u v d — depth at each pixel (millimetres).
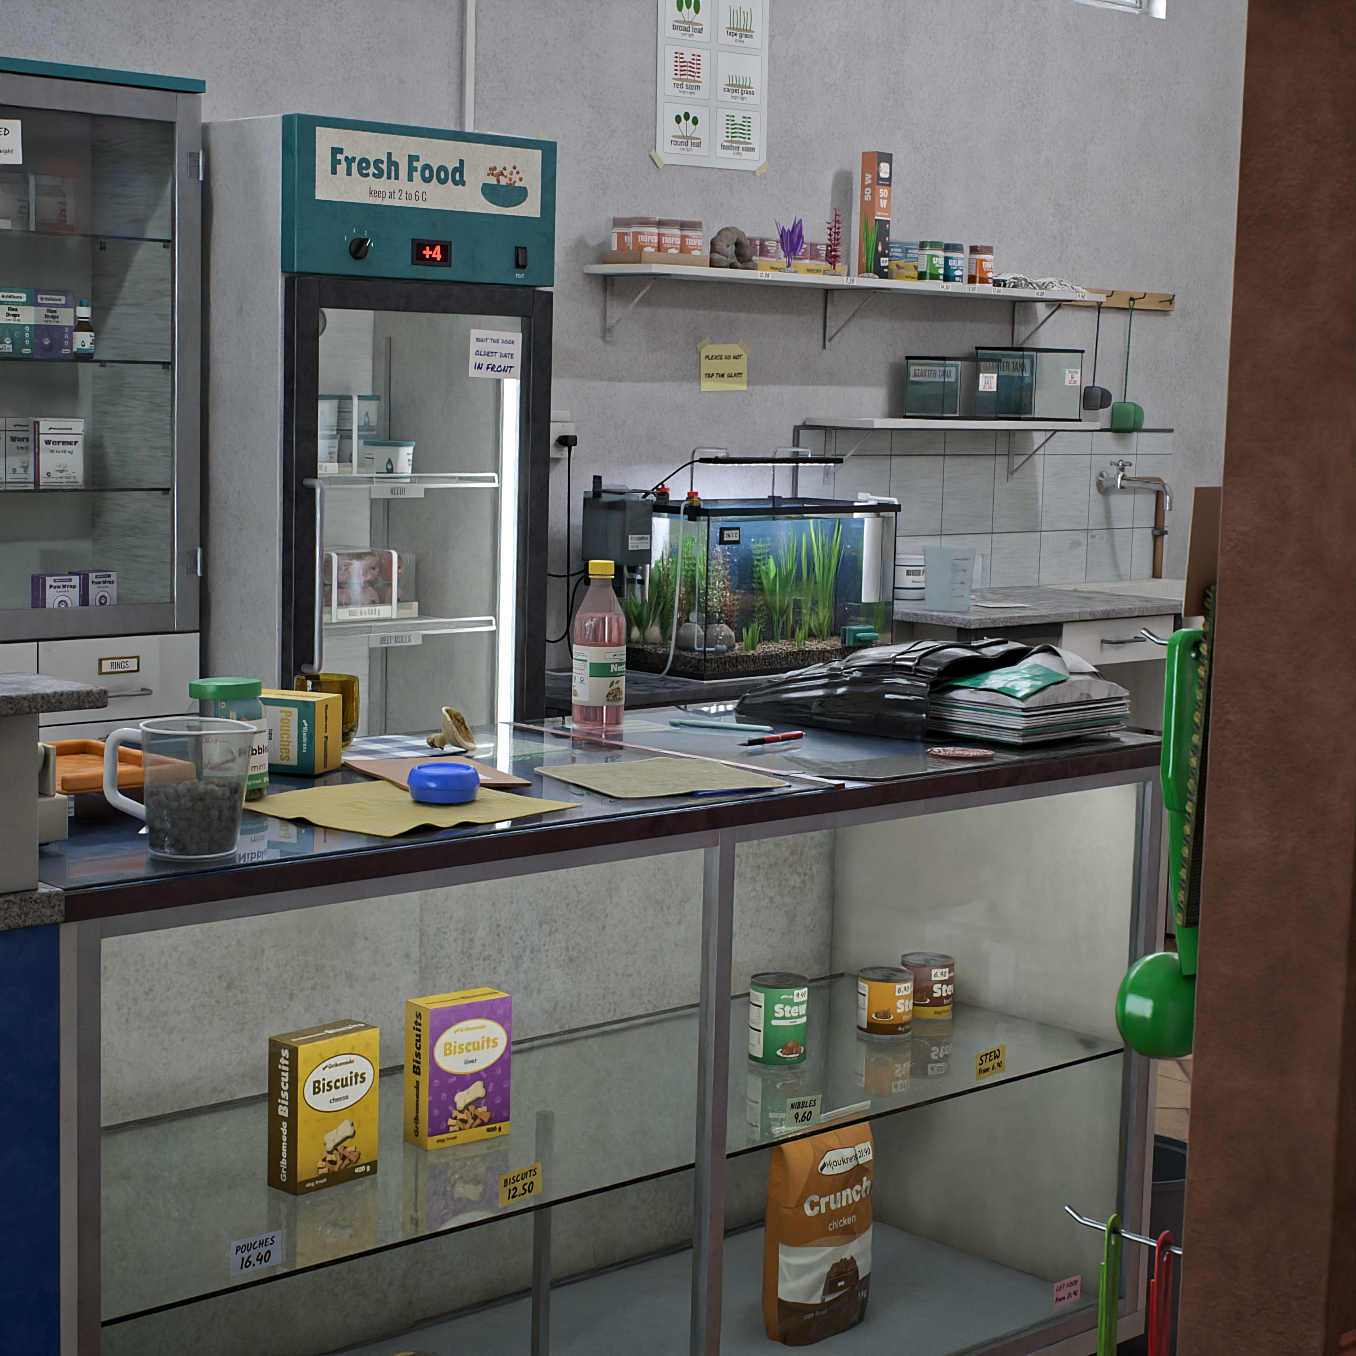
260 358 4392
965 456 6417
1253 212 1311
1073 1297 3369
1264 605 1321
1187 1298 1384
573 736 3243
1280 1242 1338
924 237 6234
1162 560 6999
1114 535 6880
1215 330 7113
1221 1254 1366
